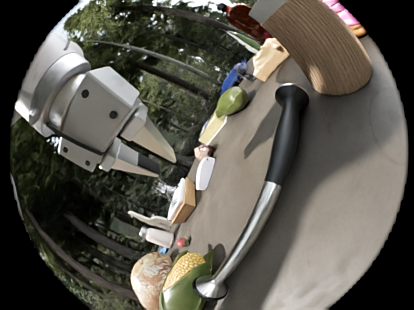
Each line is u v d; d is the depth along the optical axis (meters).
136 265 0.167
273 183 0.084
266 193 0.085
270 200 0.082
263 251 0.078
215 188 0.237
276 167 0.087
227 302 0.054
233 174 0.200
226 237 0.133
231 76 0.456
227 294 0.065
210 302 0.066
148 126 0.101
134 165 0.116
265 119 0.181
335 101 0.067
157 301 0.082
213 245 0.145
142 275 0.131
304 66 0.076
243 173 0.175
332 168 0.060
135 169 0.120
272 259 0.065
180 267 0.097
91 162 0.079
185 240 0.214
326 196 0.056
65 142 0.053
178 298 0.060
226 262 0.076
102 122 0.065
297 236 0.061
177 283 0.077
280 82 0.173
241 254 0.074
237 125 0.282
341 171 0.051
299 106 0.096
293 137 0.087
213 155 0.347
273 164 0.090
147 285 0.110
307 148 0.091
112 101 0.060
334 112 0.068
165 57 3.589
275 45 0.153
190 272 0.089
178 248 0.247
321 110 0.084
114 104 0.062
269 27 0.058
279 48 0.161
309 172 0.080
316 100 0.092
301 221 0.066
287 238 0.067
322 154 0.073
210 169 0.299
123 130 0.083
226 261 0.077
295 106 0.095
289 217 0.078
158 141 0.110
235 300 0.052
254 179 0.146
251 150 0.183
